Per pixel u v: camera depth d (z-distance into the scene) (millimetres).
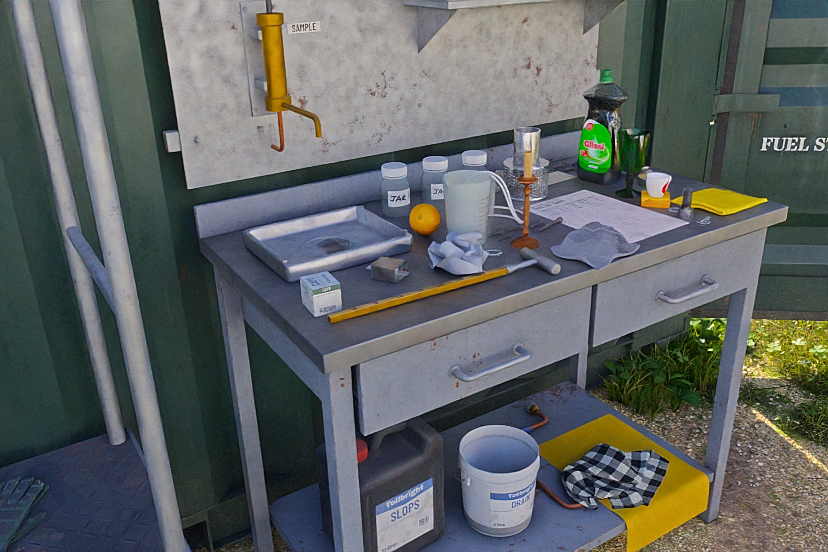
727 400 1887
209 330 1777
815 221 2665
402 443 1696
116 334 1665
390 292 1324
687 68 2330
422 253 1484
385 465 1626
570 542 1761
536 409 2219
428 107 1823
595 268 1390
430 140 1858
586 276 1393
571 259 1439
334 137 1713
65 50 904
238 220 1616
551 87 2012
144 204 1567
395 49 1724
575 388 2356
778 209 1670
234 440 1923
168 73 1535
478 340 1315
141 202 1563
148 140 1530
